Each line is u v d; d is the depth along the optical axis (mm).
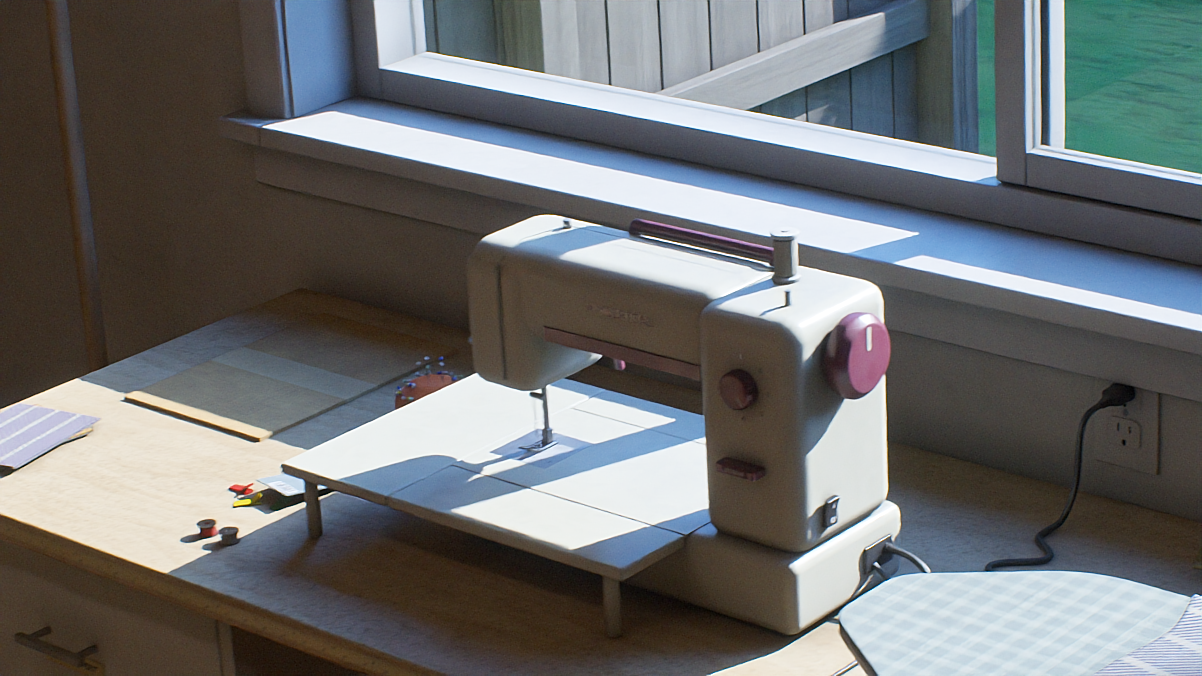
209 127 3586
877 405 2632
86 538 2903
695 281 2624
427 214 3367
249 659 2872
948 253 2931
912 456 2980
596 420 2905
